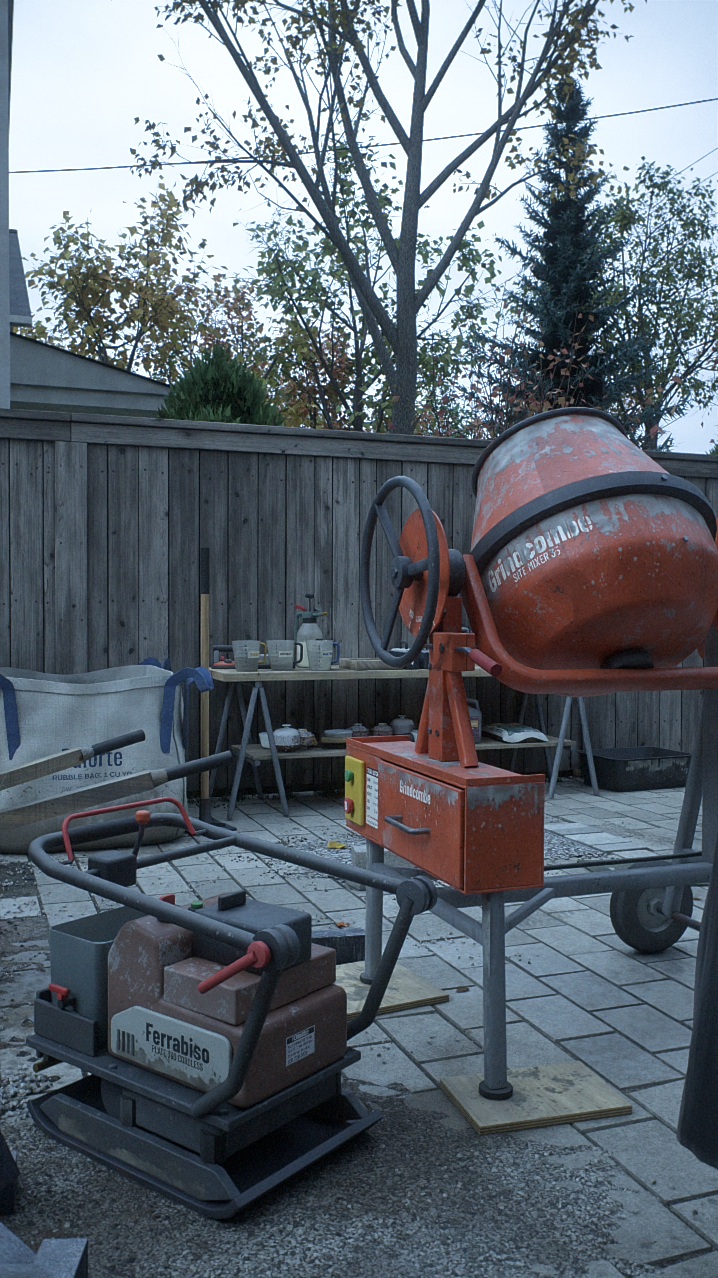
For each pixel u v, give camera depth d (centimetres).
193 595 501.9
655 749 580.1
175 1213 161.5
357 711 532.3
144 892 344.4
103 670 478.7
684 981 263.8
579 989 257.8
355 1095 200.8
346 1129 177.9
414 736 502.0
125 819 204.9
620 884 241.8
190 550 500.8
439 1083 206.9
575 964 276.0
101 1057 182.0
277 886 352.5
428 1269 148.1
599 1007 246.3
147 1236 155.3
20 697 391.9
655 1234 157.1
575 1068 209.4
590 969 272.7
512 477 232.8
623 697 586.1
